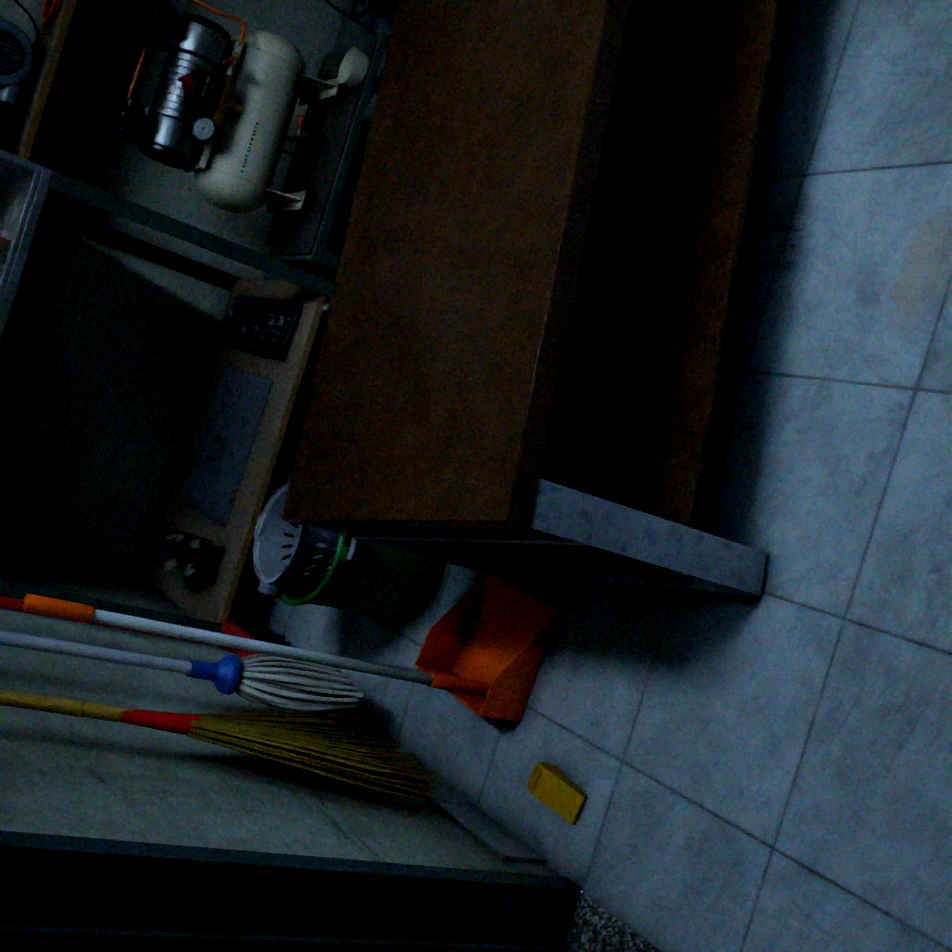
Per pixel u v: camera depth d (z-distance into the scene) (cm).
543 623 190.5
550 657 187.3
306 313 262.2
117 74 285.5
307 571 219.3
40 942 125.5
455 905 156.3
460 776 199.1
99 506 300.9
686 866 153.4
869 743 135.5
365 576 209.2
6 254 230.8
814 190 165.2
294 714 189.0
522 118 149.2
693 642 162.4
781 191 170.7
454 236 156.2
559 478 170.3
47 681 190.8
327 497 167.8
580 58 141.3
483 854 171.0
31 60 255.5
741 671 154.0
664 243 164.0
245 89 252.0
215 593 264.6
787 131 172.8
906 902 126.8
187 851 136.5
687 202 162.1
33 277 283.1
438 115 169.4
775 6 157.4
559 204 137.0
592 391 169.0
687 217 161.3
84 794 145.6
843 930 132.2
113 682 202.9
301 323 263.1
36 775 147.0
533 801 181.9
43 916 126.5
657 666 167.0
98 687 196.7
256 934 140.9
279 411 260.7
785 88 175.5
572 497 135.1
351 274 180.5
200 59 247.2
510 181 147.7
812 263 162.0
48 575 283.0
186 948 134.9
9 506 289.1
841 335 154.4
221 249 244.6
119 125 244.2
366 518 156.6
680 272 159.5
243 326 286.5
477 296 147.2
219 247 244.3
